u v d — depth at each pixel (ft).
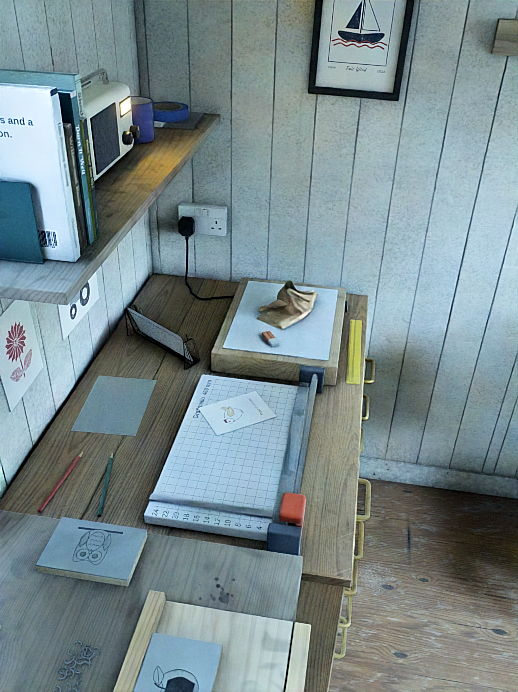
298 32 5.488
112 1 5.134
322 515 4.174
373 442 7.824
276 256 6.671
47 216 3.189
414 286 6.607
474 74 5.448
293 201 6.317
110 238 3.583
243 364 5.351
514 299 6.508
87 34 4.758
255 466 4.385
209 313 6.232
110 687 2.893
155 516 3.999
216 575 3.400
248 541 3.981
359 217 6.298
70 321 5.021
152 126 5.047
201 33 5.615
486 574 6.968
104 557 3.401
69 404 5.024
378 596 6.700
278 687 2.878
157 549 3.526
